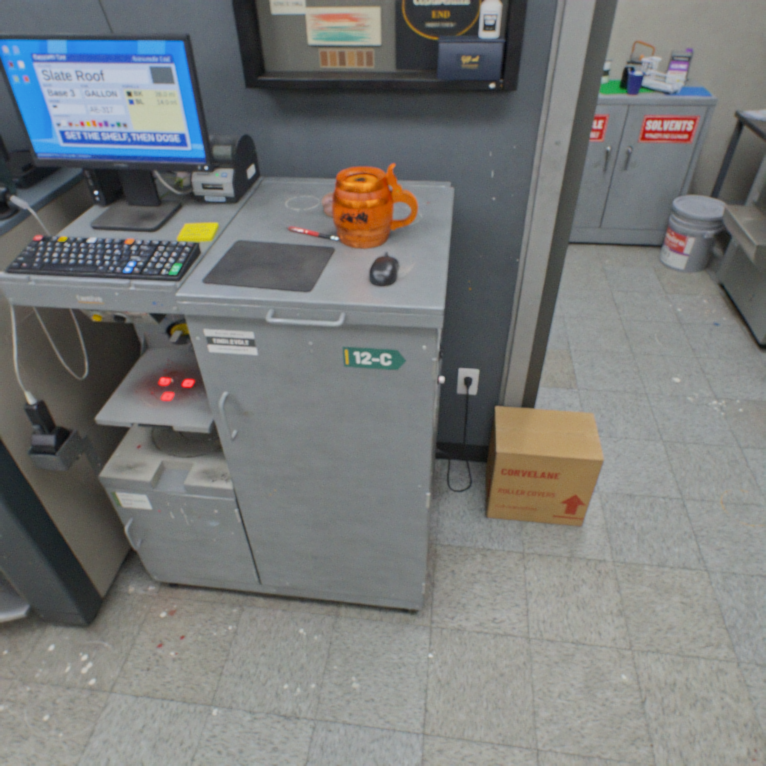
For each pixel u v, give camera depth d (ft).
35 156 4.335
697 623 5.881
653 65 11.382
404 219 4.120
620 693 5.378
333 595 5.871
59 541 5.262
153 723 5.260
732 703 5.293
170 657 5.721
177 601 6.183
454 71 4.452
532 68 4.630
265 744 5.110
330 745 5.093
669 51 11.199
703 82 11.458
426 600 6.133
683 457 7.626
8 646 5.842
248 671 5.601
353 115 5.037
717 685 5.416
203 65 4.933
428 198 4.727
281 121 5.148
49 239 4.089
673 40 11.077
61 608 5.650
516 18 4.186
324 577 5.652
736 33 10.882
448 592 6.199
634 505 7.039
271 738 5.146
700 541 6.627
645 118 10.642
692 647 5.694
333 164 5.337
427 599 6.142
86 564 5.715
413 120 5.000
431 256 3.949
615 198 11.646
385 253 3.745
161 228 4.384
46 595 5.509
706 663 5.573
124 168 4.288
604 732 5.129
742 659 5.595
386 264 3.640
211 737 5.162
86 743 5.145
